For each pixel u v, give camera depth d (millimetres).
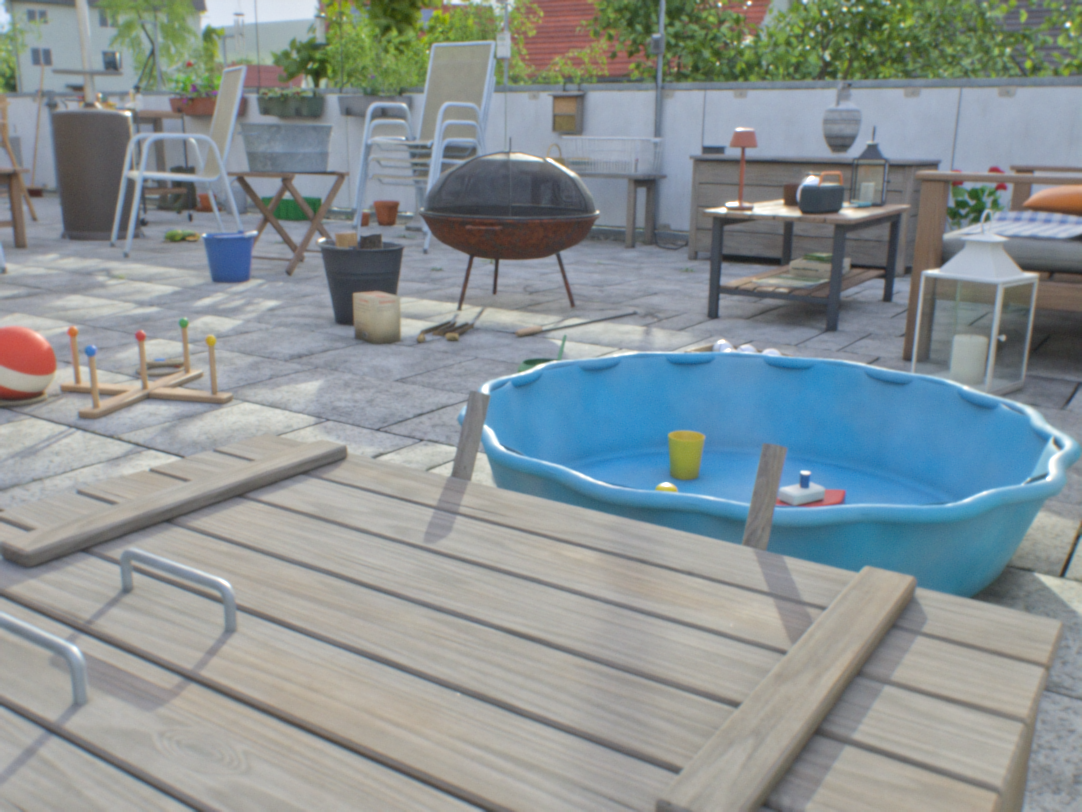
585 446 2183
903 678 814
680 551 1057
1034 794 1102
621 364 2244
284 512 1147
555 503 1189
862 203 4167
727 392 2279
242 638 861
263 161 4905
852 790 672
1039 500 1546
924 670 827
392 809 646
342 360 3154
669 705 770
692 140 6594
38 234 6730
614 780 679
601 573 1001
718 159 5665
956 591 1495
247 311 3980
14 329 2562
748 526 1114
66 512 1137
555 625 893
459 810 646
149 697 769
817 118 6135
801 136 6209
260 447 1382
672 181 6729
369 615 906
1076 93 5381
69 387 2713
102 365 3032
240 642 854
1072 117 5414
